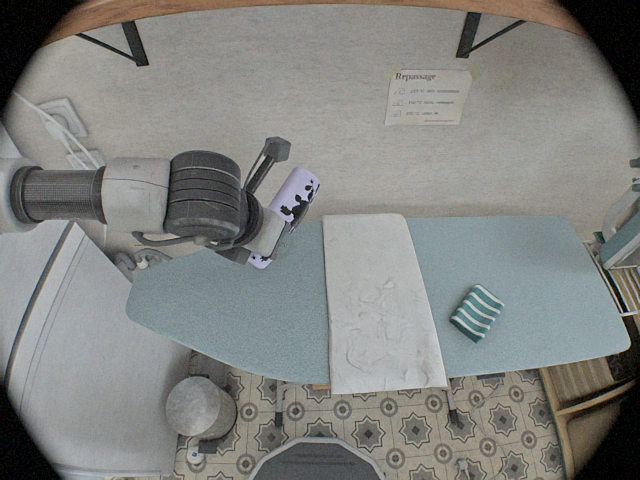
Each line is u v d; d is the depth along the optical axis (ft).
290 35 1.422
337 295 1.890
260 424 3.938
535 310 1.827
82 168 1.881
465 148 2.009
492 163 2.116
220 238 0.962
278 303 1.874
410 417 3.977
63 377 1.973
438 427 3.887
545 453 3.579
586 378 3.224
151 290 1.927
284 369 1.638
